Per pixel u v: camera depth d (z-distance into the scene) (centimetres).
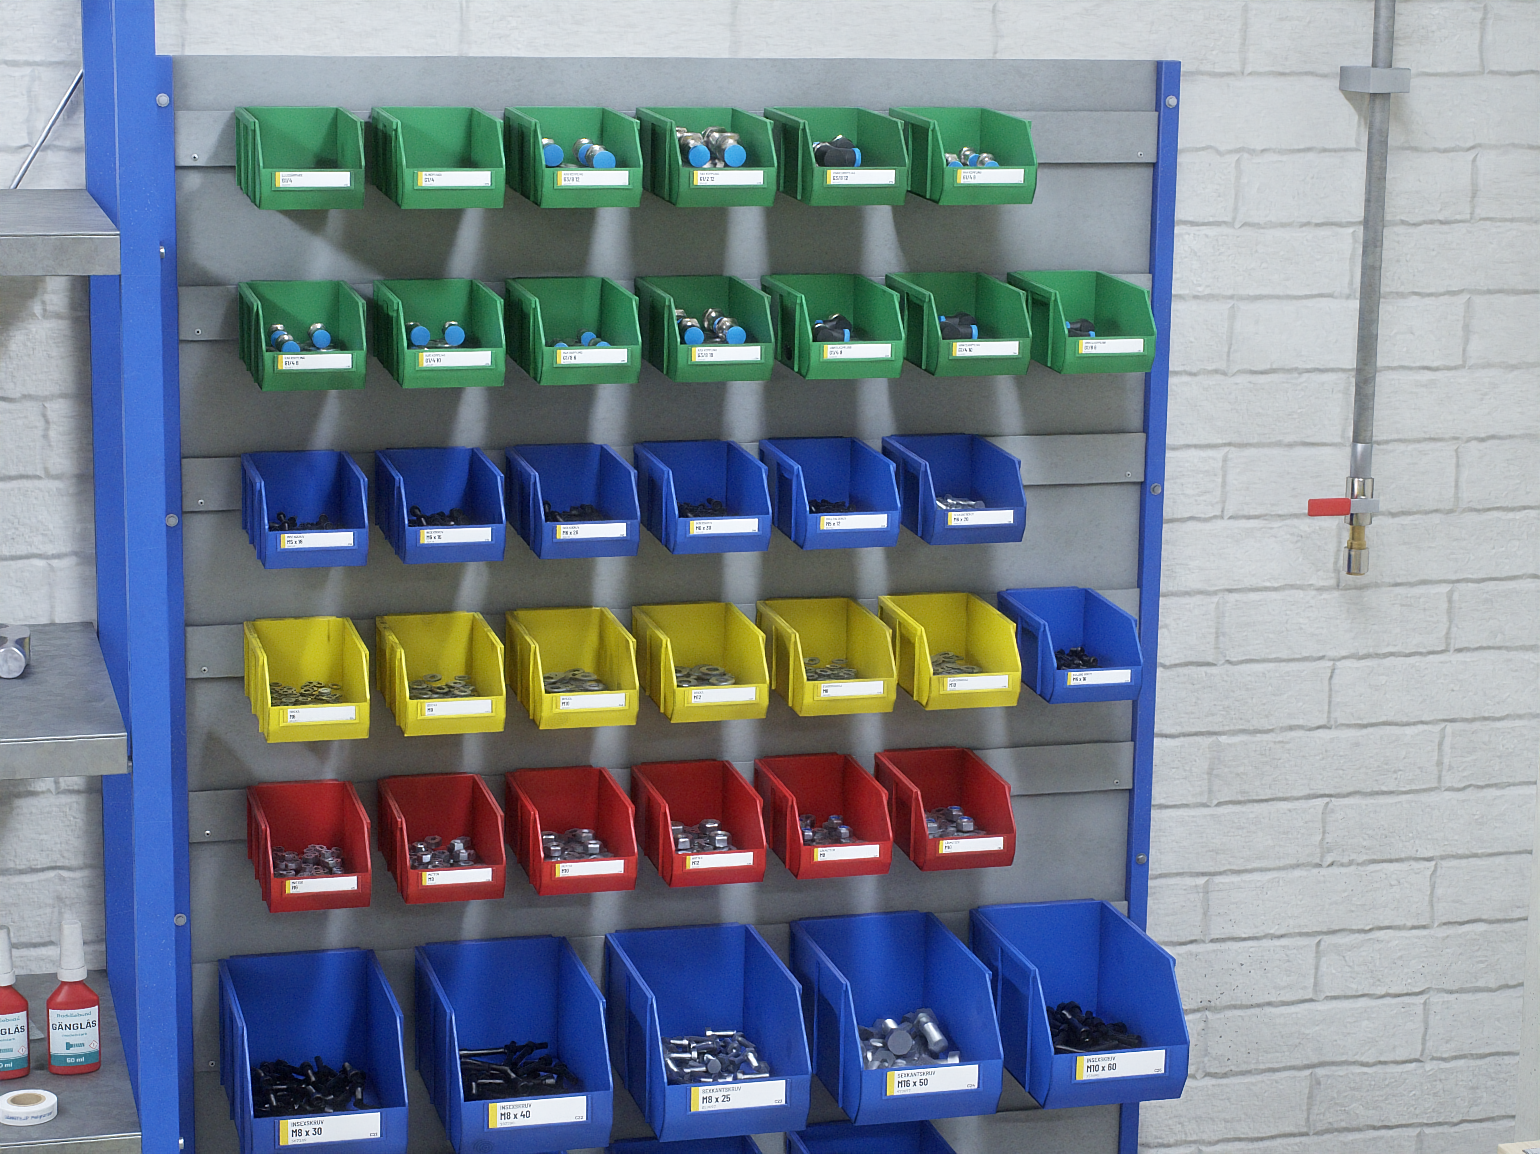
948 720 322.6
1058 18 312.0
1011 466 305.0
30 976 301.7
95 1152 262.2
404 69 295.9
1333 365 326.8
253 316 283.1
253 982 307.6
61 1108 268.0
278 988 308.4
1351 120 322.1
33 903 302.5
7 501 294.7
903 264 312.1
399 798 307.9
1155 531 323.0
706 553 312.6
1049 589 321.3
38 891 302.4
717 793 316.3
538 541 292.0
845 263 310.6
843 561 316.4
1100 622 318.4
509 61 298.3
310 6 293.2
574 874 297.5
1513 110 326.5
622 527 292.2
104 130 286.5
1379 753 336.7
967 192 295.0
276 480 298.9
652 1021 299.0
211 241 294.4
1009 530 302.5
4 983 272.6
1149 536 322.9
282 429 299.4
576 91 300.5
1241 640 330.0
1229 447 325.5
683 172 287.4
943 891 326.1
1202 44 316.4
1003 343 298.4
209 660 301.0
